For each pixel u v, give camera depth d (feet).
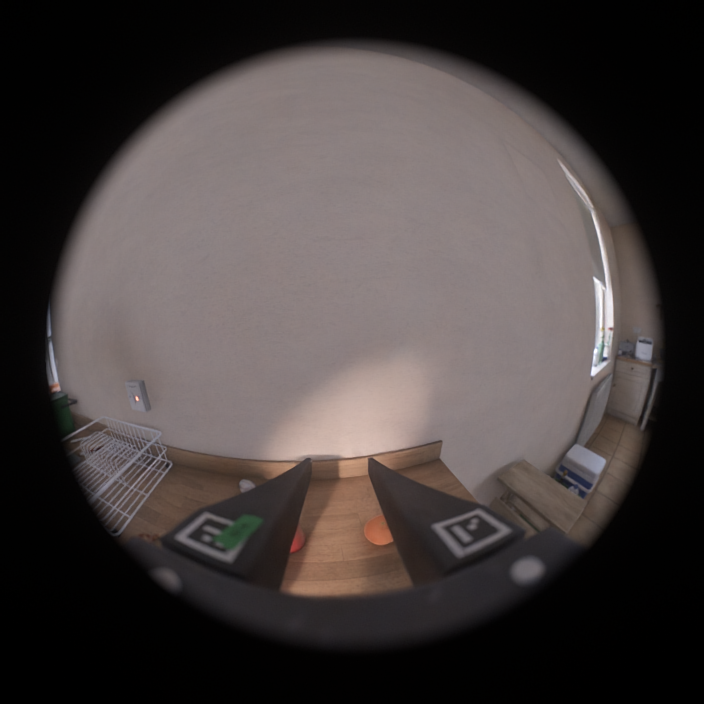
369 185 1.199
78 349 0.735
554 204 1.570
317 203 1.169
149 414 1.118
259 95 0.746
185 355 1.152
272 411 1.318
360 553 0.704
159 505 0.624
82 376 0.786
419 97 1.021
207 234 1.056
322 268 1.247
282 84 0.741
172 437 1.190
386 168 1.189
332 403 1.377
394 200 1.245
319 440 1.401
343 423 1.410
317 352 1.315
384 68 0.807
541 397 1.850
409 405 1.474
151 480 0.762
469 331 1.479
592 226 2.365
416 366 1.438
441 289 1.393
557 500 0.900
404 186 1.236
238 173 1.000
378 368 1.394
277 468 1.335
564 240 1.671
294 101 0.871
